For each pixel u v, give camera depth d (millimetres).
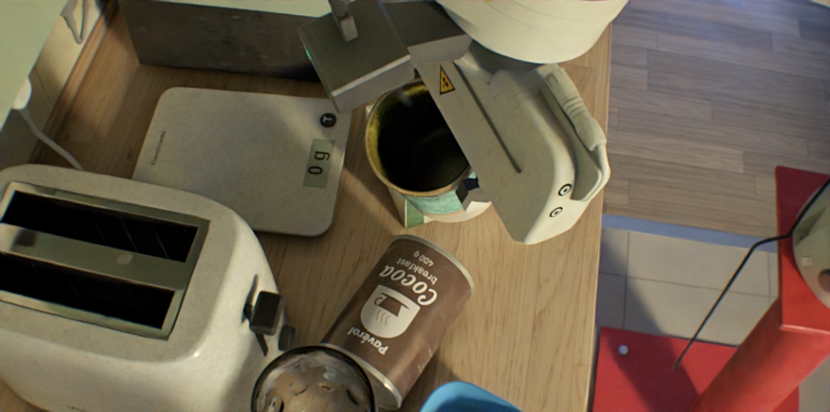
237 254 664
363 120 966
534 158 441
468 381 808
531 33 400
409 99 570
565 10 382
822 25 2304
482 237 889
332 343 740
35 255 657
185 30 947
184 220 675
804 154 2066
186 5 913
